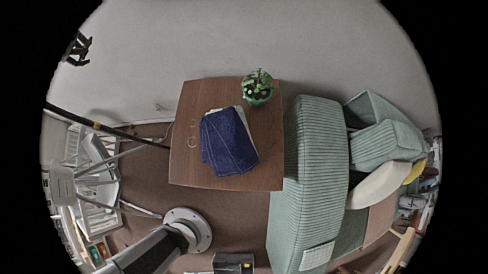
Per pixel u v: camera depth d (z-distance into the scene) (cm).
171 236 76.5
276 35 26.8
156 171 99.8
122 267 21.2
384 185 23.4
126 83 41.5
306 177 39.5
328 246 32.3
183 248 74.9
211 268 85.2
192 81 46.7
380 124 24.1
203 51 34.5
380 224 43.2
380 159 26.1
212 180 41.1
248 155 38.0
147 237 57.9
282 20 20.7
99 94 39.3
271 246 62.3
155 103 70.2
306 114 42.0
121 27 11.6
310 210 37.2
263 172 41.1
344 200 37.1
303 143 41.8
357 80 34.7
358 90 41.0
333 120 41.5
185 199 96.1
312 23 18.7
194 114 44.4
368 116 49.6
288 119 54.9
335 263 78.7
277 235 55.4
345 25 13.8
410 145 14.2
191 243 77.2
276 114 43.7
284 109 80.5
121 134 33.4
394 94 26.8
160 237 66.2
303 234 35.7
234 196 95.9
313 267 30.8
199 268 85.1
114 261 19.7
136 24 14.1
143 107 73.1
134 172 100.0
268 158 41.6
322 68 36.6
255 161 39.5
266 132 42.8
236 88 45.5
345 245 44.9
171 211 90.1
